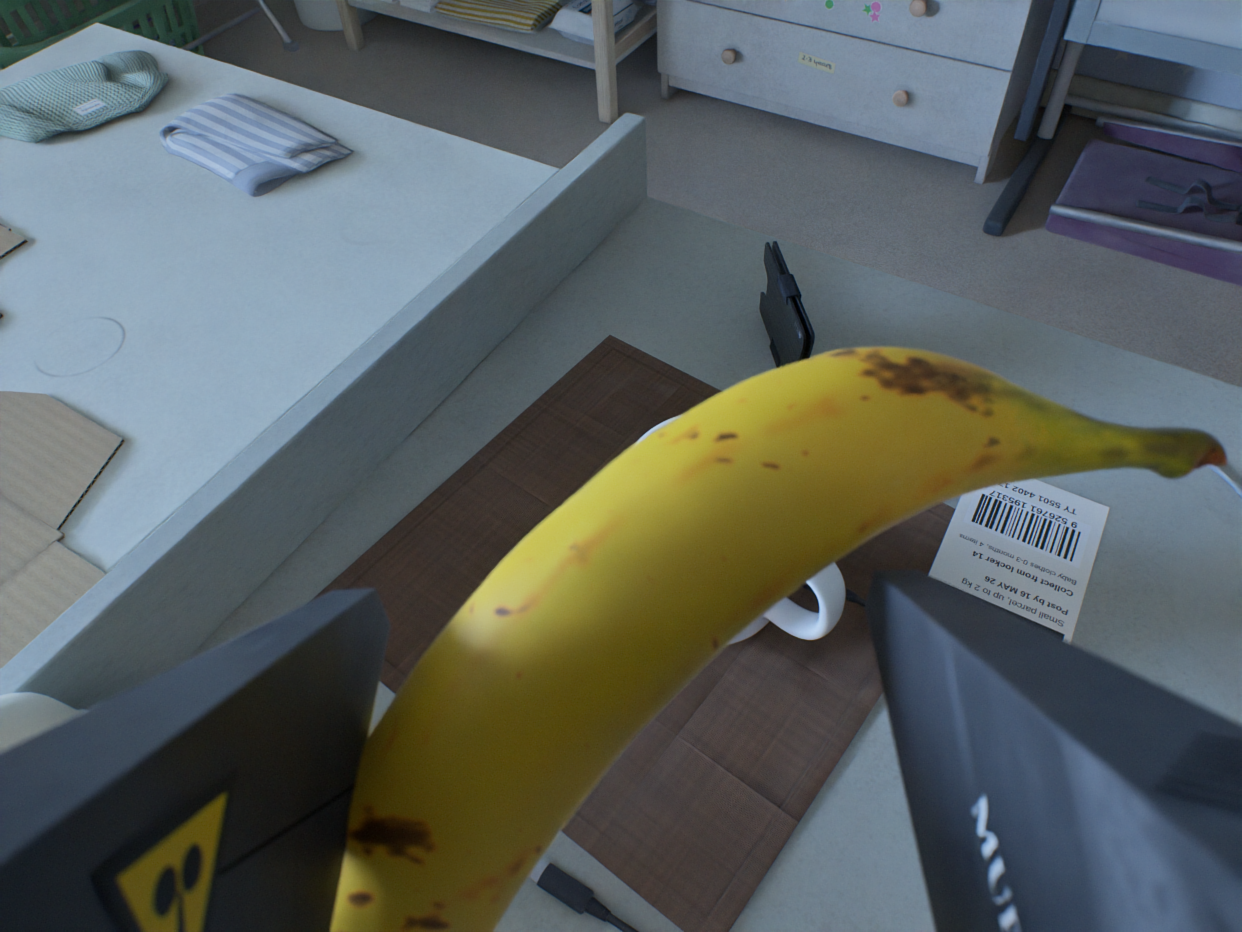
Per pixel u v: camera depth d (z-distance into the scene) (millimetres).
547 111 2277
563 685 126
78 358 652
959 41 1801
